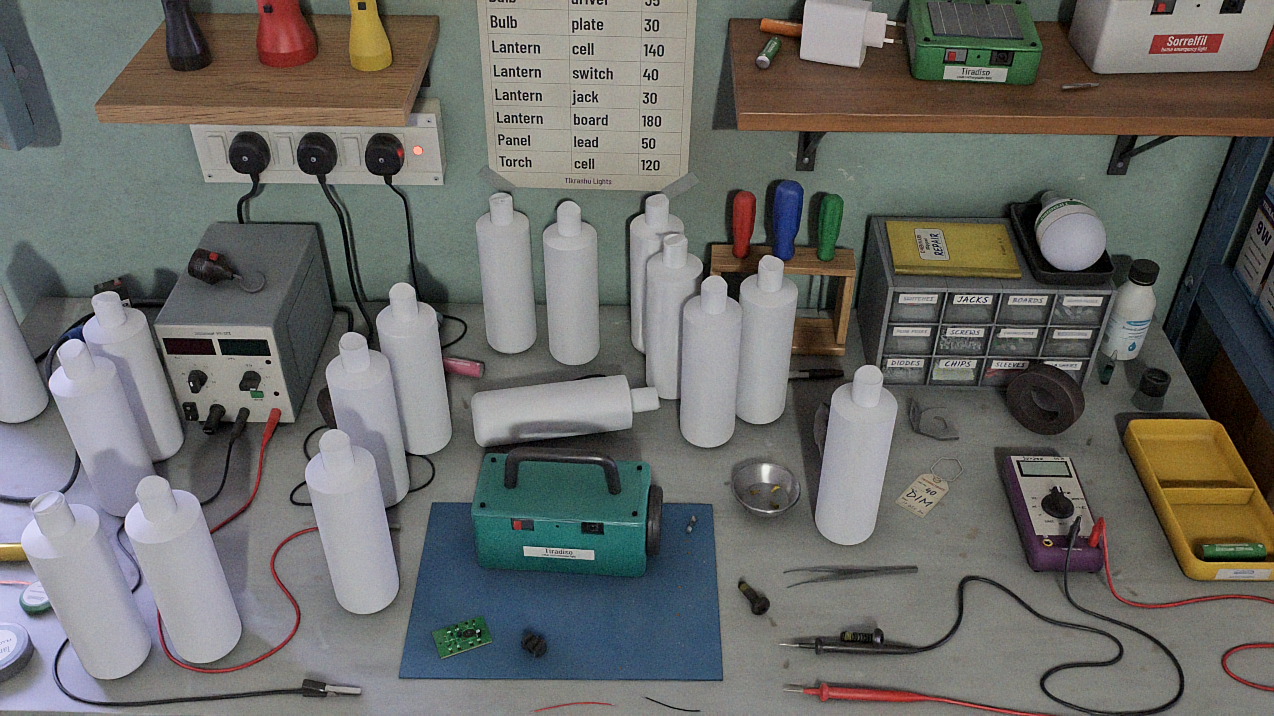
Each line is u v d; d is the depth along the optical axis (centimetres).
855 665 107.8
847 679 106.7
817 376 138.9
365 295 152.3
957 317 132.5
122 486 118.9
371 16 114.1
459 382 139.1
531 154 138.1
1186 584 115.2
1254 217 137.2
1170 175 137.7
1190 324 150.2
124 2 127.5
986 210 141.5
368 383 111.8
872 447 109.5
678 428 132.8
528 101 133.7
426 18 126.6
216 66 117.5
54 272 151.3
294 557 118.0
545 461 111.1
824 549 118.8
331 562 107.7
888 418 108.1
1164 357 142.5
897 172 138.4
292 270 131.2
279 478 126.7
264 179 136.4
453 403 136.2
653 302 128.0
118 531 120.4
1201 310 141.6
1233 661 108.1
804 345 142.6
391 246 147.2
